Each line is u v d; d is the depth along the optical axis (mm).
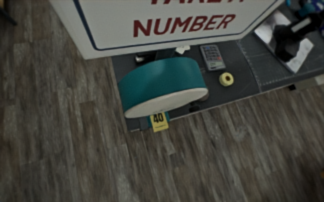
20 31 1420
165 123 326
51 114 1273
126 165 1295
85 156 1241
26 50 1381
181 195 1325
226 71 706
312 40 959
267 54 810
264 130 1744
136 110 186
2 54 1318
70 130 1272
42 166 1147
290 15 985
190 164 1427
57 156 1192
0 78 1257
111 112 1400
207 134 1561
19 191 1065
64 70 1411
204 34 143
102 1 78
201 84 194
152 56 626
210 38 154
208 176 1432
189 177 1389
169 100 179
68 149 1226
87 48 112
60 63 1422
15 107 1222
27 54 1372
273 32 840
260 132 1723
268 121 1797
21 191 1068
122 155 1312
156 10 96
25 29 1437
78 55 1488
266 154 1654
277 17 910
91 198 1162
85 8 79
